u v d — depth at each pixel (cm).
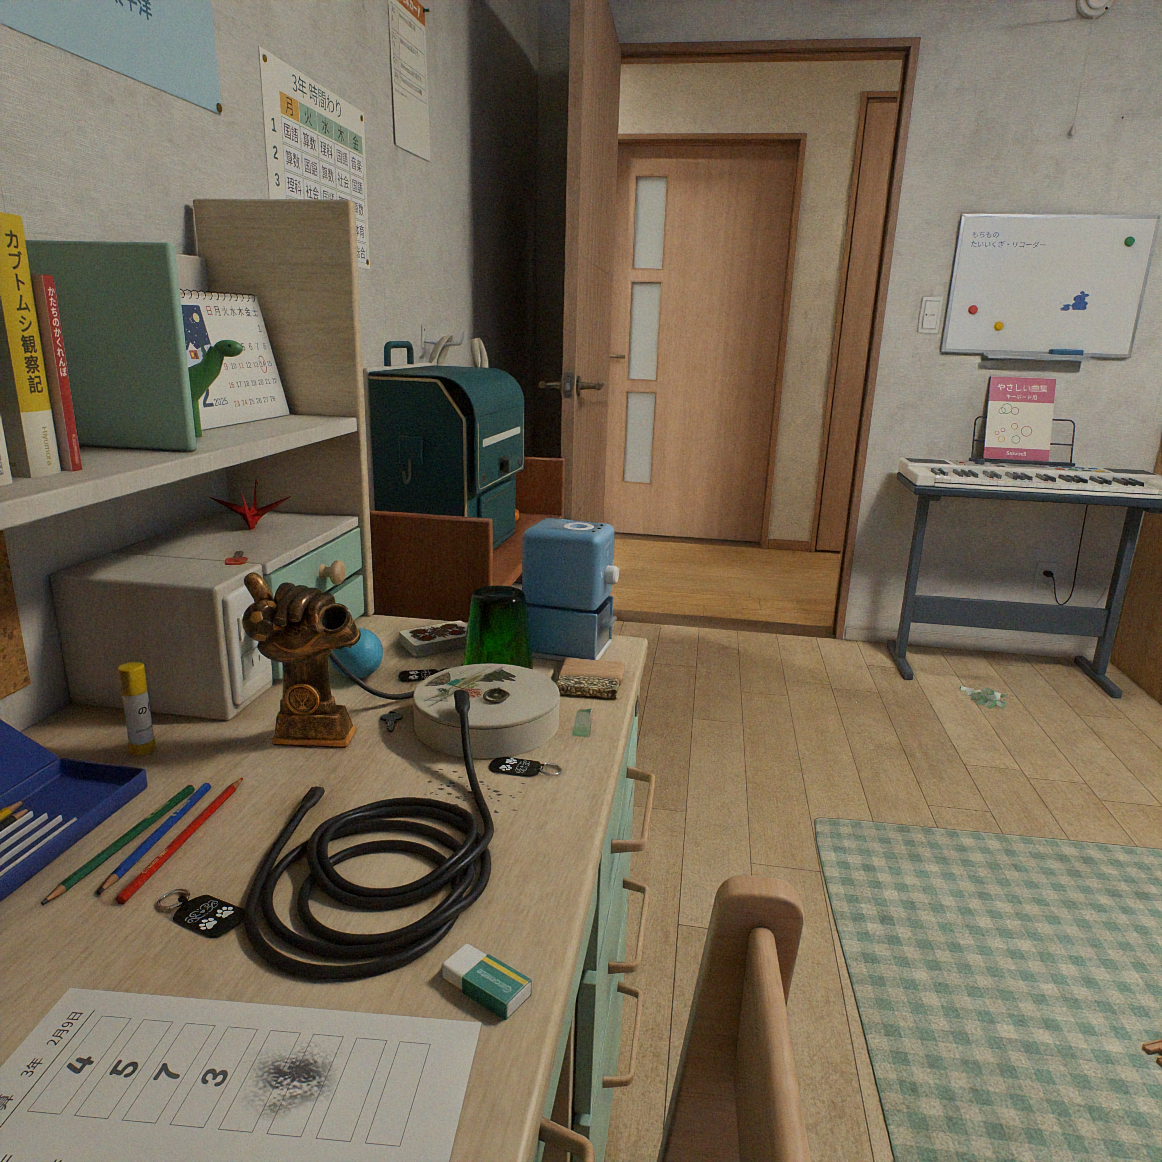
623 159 410.8
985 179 266.2
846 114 381.5
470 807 70.8
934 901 170.6
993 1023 140.6
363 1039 47.5
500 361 257.7
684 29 267.9
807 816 199.9
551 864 63.6
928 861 183.5
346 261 101.5
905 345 284.1
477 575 120.1
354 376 105.5
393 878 61.5
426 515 119.3
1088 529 291.4
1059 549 294.9
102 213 89.4
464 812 67.8
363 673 93.1
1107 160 259.4
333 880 59.7
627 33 270.9
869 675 283.6
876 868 180.5
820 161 388.7
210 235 103.4
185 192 102.8
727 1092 61.4
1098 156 259.5
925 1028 139.2
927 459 284.6
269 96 119.4
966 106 261.4
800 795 208.9
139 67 93.2
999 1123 122.7
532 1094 44.6
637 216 418.6
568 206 198.2
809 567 411.6
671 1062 131.8
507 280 258.8
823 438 423.2
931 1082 129.1
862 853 185.6
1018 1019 141.6
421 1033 48.1
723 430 440.4
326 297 103.2
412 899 58.5
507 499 148.9
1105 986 149.4
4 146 76.8
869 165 385.8
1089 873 181.0
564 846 65.8
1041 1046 136.3
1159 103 253.1
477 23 210.9
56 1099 43.4
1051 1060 133.7
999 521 295.5
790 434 426.2
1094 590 297.0
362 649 92.1
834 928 162.6
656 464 451.4
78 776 72.9
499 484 146.2
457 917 57.2
